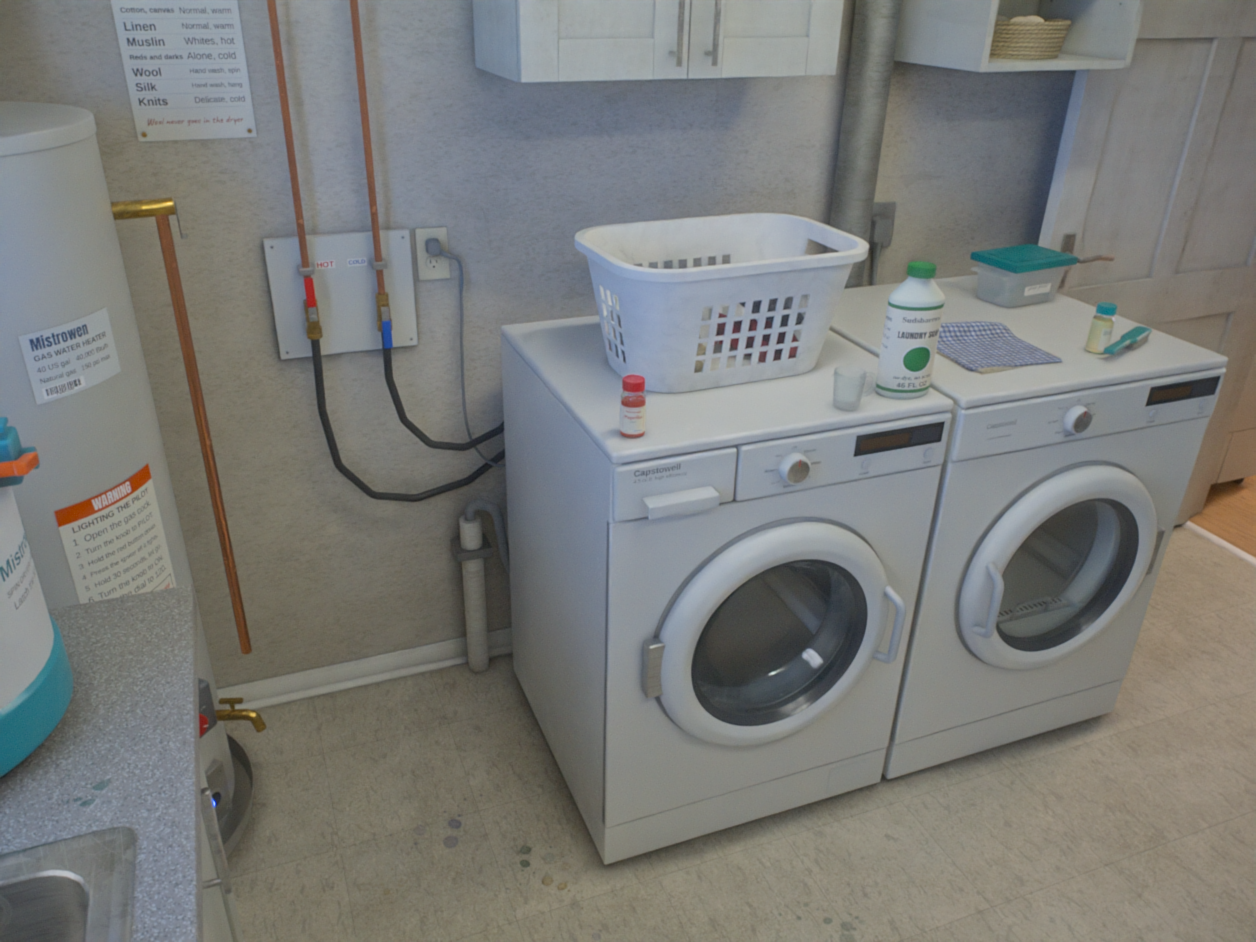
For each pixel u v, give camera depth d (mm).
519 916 1953
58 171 1443
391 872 2044
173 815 1001
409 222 2113
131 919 891
